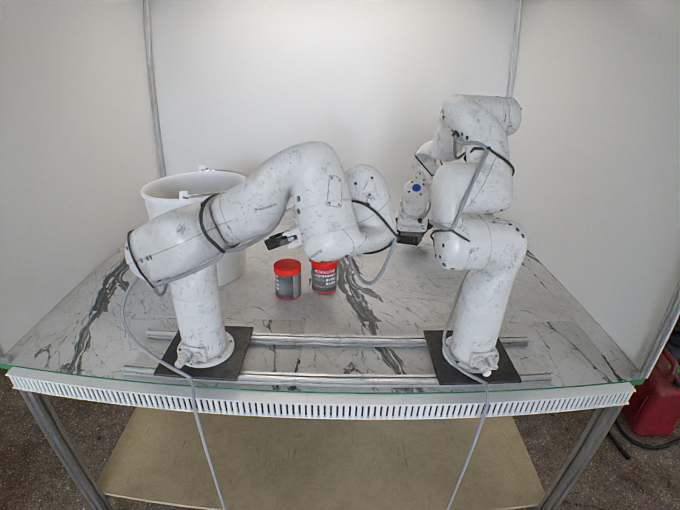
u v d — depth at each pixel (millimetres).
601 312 940
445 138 914
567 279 1117
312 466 1233
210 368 764
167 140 1613
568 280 1111
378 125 1580
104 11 1096
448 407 733
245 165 1664
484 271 708
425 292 1103
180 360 733
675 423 1451
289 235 1004
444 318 985
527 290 1116
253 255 1305
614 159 883
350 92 1522
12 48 742
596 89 934
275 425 1390
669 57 654
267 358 837
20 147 820
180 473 1177
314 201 522
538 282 1161
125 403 746
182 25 1400
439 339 864
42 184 916
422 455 1272
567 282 1116
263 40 1432
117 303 1014
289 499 1118
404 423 1405
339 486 1165
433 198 705
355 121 1575
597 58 911
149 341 873
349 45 1439
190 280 698
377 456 1272
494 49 1425
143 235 568
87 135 1105
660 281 725
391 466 1234
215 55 1457
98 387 729
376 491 1148
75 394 744
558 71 1123
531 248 1360
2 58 718
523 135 1409
